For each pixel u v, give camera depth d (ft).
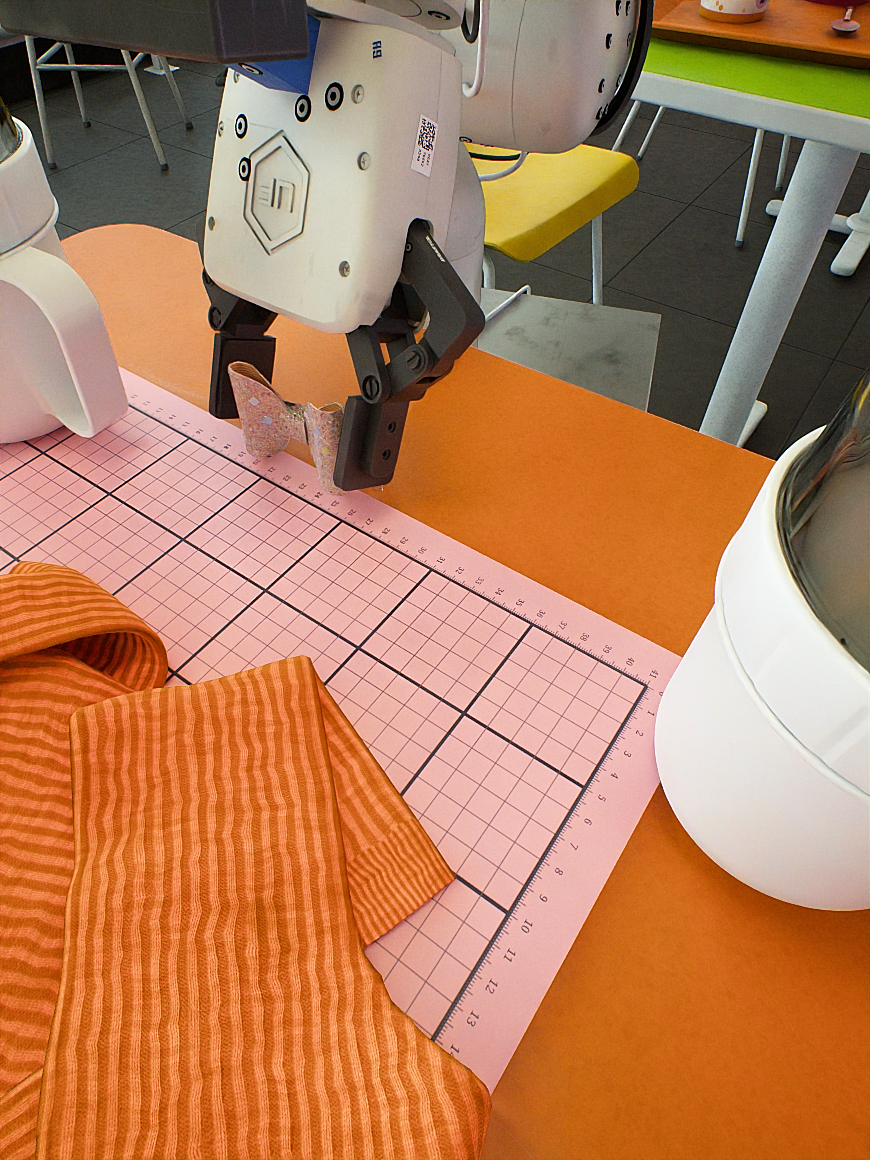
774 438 5.048
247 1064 0.618
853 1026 0.682
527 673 0.913
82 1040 0.629
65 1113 0.595
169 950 0.674
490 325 2.343
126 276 1.556
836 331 5.910
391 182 0.820
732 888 0.760
